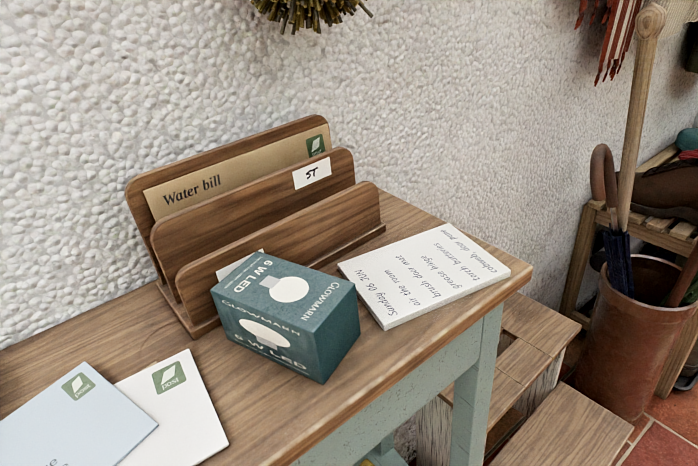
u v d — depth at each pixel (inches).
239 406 13.67
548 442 37.14
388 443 37.05
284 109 20.48
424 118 26.61
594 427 37.89
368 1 20.98
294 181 18.57
